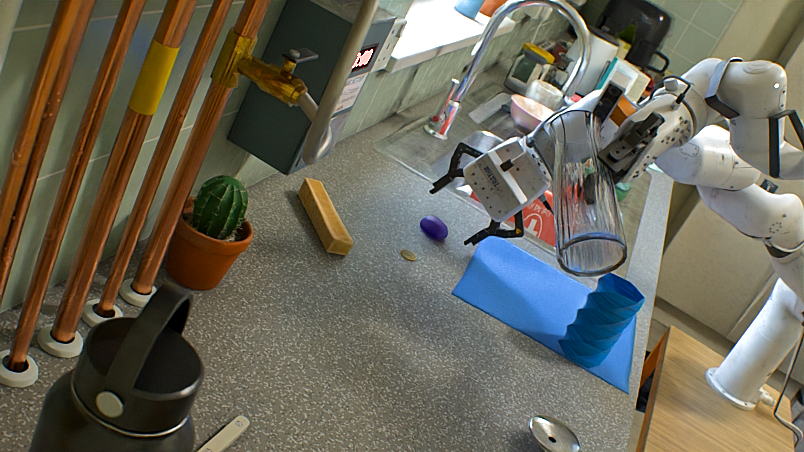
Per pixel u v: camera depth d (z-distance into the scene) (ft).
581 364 4.040
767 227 4.838
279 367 3.011
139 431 1.522
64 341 2.558
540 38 10.671
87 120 2.054
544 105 7.363
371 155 5.084
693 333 13.134
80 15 1.739
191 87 2.436
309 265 3.698
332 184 4.498
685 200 13.619
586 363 4.039
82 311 2.551
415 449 2.963
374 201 4.555
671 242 12.687
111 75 2.008
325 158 4.743
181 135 3.085
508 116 7.269
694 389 5.687
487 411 3.363
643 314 4.914
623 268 5.360
